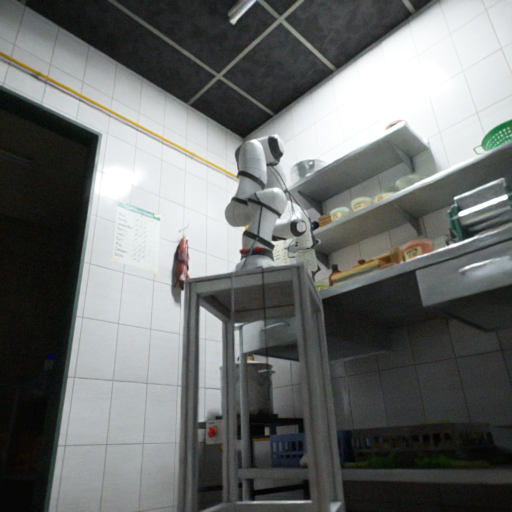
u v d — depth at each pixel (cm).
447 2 252.7
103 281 231.3
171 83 312.7
